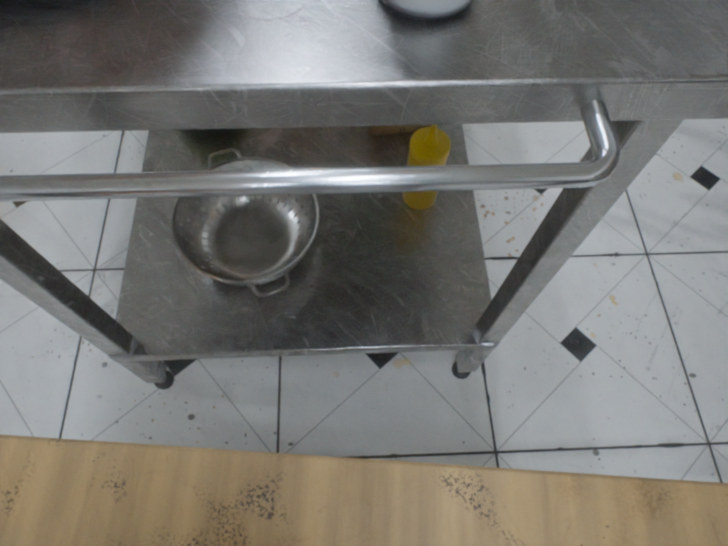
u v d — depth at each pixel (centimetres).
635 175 47.8
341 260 99.1
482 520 22.1
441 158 90.1
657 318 120.5
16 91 32.1
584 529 22.0
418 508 22.2
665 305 122.0
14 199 31.5
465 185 32.1
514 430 108.8
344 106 34.2
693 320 120.4
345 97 33.5
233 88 32.6
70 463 22.8
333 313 94.3
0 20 34.8
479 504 22.3
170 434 107.5
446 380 113.3
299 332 92.6
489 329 85.2
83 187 31.2
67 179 31.2
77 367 113.5
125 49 33.7
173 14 35.3
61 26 34.6
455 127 114.1
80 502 22.1
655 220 132.5
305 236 97.7
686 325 119.8
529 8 36.0
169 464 22.9
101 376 112.7
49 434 107.2
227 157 109.6
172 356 91.0
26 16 35.0
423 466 23.0
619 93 34.2
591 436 108.5
